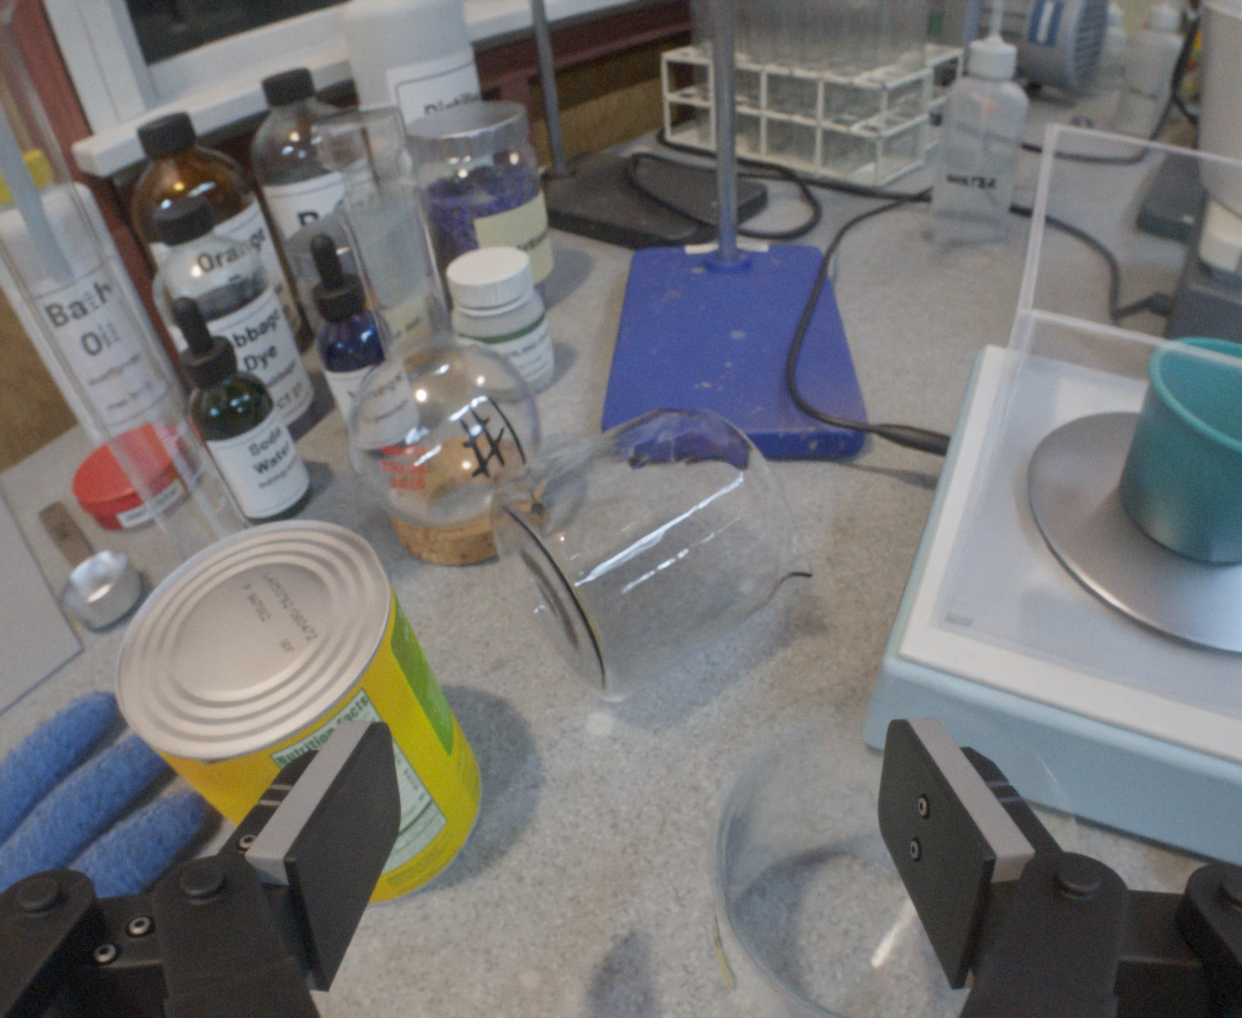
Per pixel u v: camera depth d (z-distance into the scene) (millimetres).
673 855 228
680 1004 194
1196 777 177
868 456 361
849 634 285
